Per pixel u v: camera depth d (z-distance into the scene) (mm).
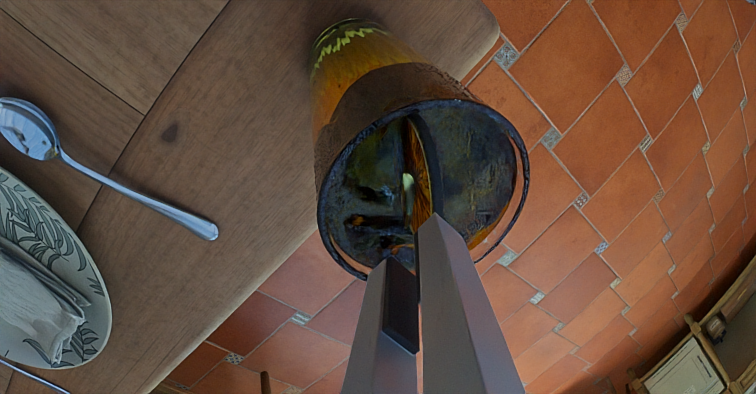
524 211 1480
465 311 74
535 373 2062
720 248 2010
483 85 1234
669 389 2072
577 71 1265
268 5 292
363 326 103
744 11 1273
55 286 342
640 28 1232
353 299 1527
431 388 64
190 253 373
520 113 1297
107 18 274
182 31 289
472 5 315
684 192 1652
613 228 1633
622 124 1393
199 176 341
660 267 1881
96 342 381
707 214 1792
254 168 346
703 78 1379
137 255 365
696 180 1639
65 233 319
